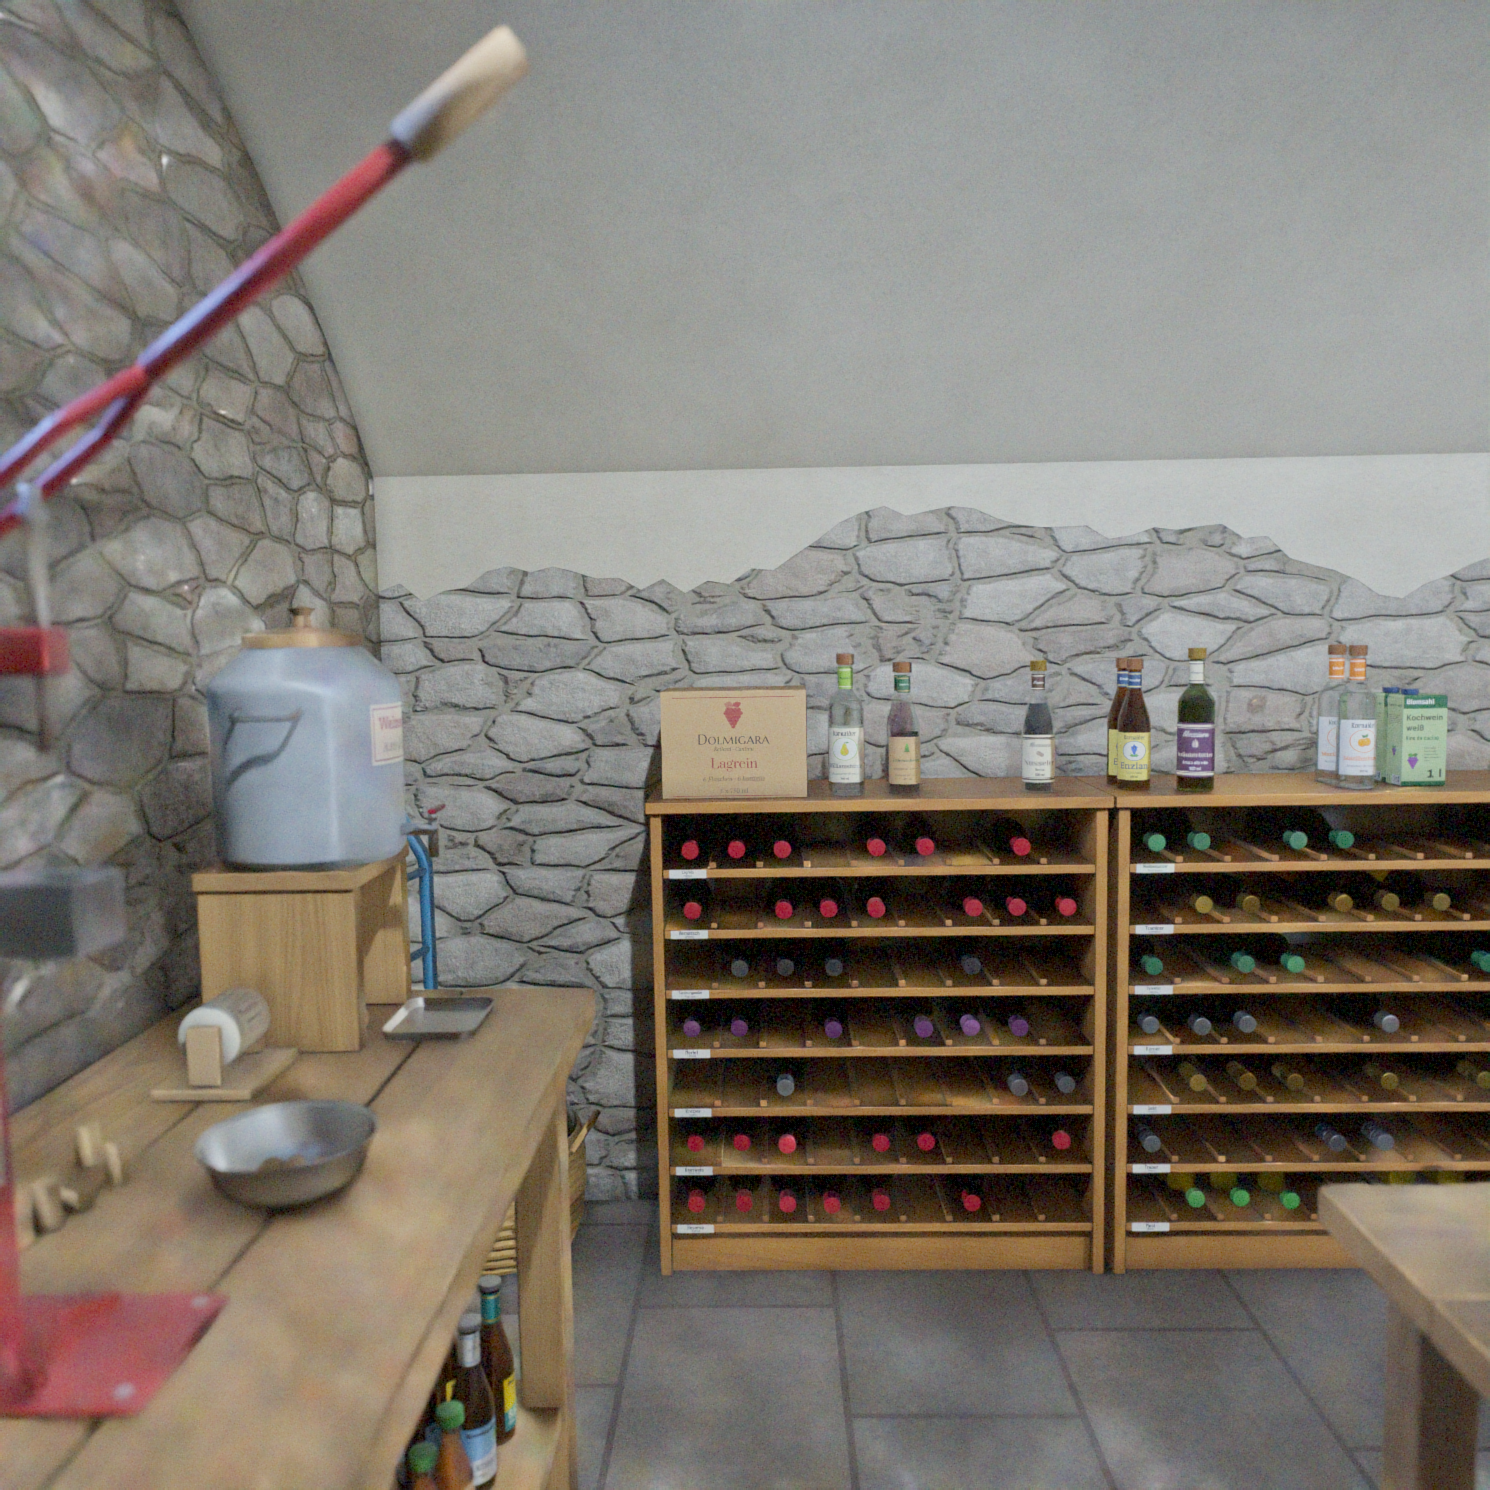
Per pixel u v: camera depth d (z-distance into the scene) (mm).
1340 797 2418
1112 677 2762
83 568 1582
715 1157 2582
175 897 1813
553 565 2772
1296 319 2431
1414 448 2686
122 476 1682
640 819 2821
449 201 2204
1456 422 2632
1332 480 2708
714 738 2490
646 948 2849
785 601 2767
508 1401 1728
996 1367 2219
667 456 2715
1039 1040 2505
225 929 1585
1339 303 2400
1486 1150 2548
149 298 1764
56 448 1526
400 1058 1571
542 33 1909
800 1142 2650
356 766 1598
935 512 2740
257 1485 780
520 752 2815
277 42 1921
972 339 2472
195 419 1901
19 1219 1148
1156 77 1986
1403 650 2739
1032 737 2482
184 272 1872
